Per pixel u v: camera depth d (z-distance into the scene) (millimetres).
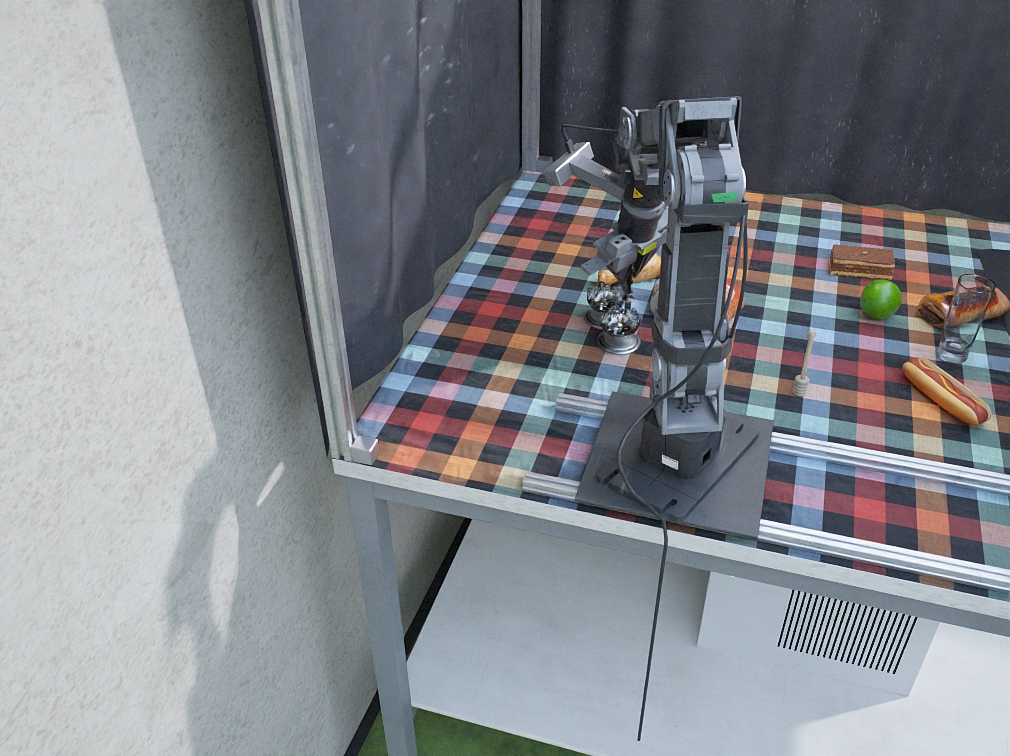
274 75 981
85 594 1031
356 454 1293
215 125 1092
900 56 1691
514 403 1400
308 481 1503
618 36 1832
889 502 1232
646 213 1358
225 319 1189
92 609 1047
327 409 1255
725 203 1037
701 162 1033
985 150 1760
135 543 1099
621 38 1827
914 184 1829
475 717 1697
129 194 975
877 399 1397
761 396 1406
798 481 1264
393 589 1508
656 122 1101
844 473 1275
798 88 1778
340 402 1240
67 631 1014
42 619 973
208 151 1089
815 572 1166
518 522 1289
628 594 1911
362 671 1905
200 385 1164
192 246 1094
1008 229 1788
